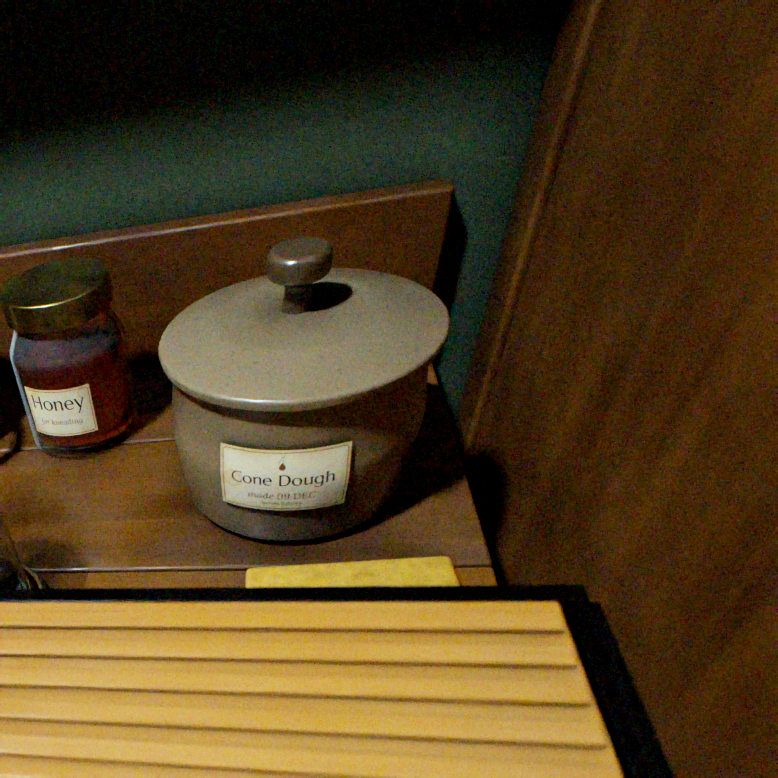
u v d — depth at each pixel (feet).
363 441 0.992
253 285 1.143
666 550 0.852
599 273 1.036
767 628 0.679
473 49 1.214
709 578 0.769
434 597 0.581
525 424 1.323
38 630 0.635
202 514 1.278
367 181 1.398
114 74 1.334
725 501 0.744
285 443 0.993
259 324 1.028
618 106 0.987
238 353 0.995
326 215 1.389
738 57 0.734
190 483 1.214
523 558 1.323
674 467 0.838
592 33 1.058
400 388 0.965
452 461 1.239
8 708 0.570
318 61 1.264
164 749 0.513
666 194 0.864
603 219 1.026
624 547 0.952
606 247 1.016
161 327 1.636
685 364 0.819
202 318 1.102
